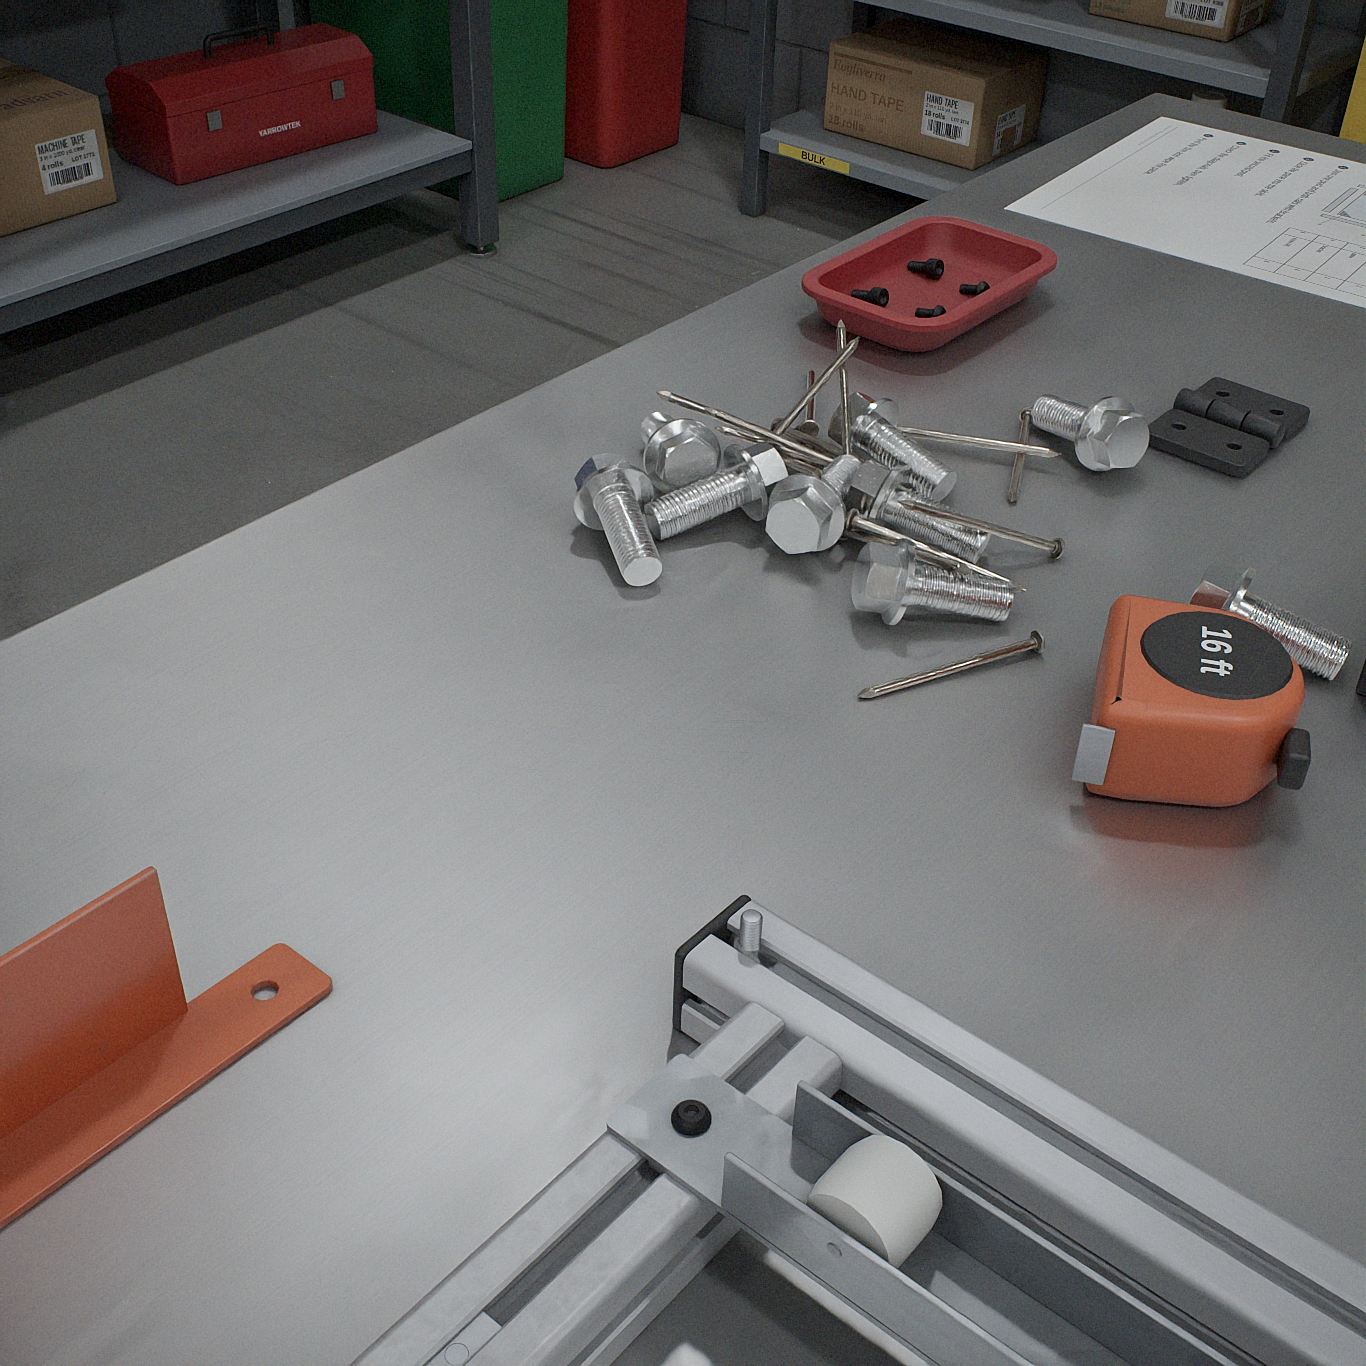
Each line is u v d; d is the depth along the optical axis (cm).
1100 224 92.8
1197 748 51.1
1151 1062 44.4
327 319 276.1
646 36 327.5
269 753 53.8
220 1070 43.2
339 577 62.1
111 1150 41.2
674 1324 37.8
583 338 272.9
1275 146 104.3
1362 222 94.2
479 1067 43.6
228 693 56.3
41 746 53.7
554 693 56.8
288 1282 38.4
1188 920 48.8
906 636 60.1
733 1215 36.4
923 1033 41.1
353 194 270.3
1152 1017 45.7
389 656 58.2
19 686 56.2
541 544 64.4
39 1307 37.7
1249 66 248.6
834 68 303.8
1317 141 105.4
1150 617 54.7
